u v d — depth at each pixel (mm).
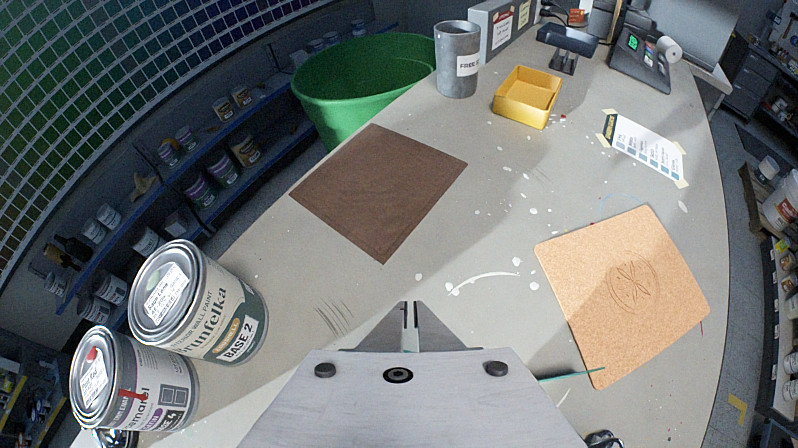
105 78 926
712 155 337
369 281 314
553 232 313
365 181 401
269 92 1585
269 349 281
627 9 570
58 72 688
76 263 1038
